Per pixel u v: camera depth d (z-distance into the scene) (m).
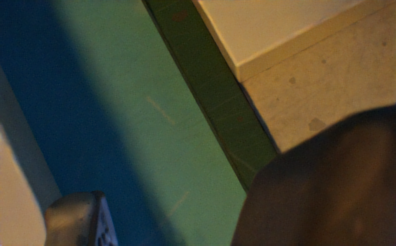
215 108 0.596
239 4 0.590
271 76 0.610
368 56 0.609
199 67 0.606
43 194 0.529
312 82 0.607
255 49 0.580
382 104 0.598
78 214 0.184
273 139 0.597
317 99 0.603
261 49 0.579
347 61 0.609
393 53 0.608
